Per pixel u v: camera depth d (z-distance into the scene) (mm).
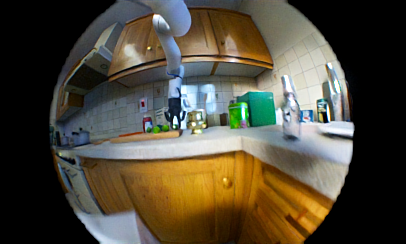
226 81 853
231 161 294
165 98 815
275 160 126
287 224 79
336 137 57
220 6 618
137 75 608
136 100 788
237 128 417
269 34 460
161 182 283
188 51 508
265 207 170
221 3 558
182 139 301
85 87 558
